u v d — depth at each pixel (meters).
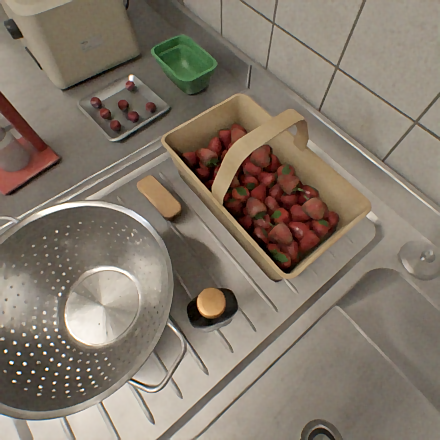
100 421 0.367
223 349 0.407
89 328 0.396
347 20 0.393
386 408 0.594
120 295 0.416
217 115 0.492
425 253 0.443
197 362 0.397
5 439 0.352
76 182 0.521
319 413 0.588
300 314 0.424
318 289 0.447
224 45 0.613
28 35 0.525
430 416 0.589
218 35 0.626
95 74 0.636
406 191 0.458
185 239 0.478
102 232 0.411
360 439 0.570
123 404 0.375
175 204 0.469
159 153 0.551
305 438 0.568
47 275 0.400
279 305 0.435
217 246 0.475
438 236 0.459
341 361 0.631
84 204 0.367
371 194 0.519
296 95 0.543
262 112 0.478
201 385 0.386
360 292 0.570
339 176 0.420
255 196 0.458
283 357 0.633
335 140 0.517
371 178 0.501
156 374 0.391
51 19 0.516
